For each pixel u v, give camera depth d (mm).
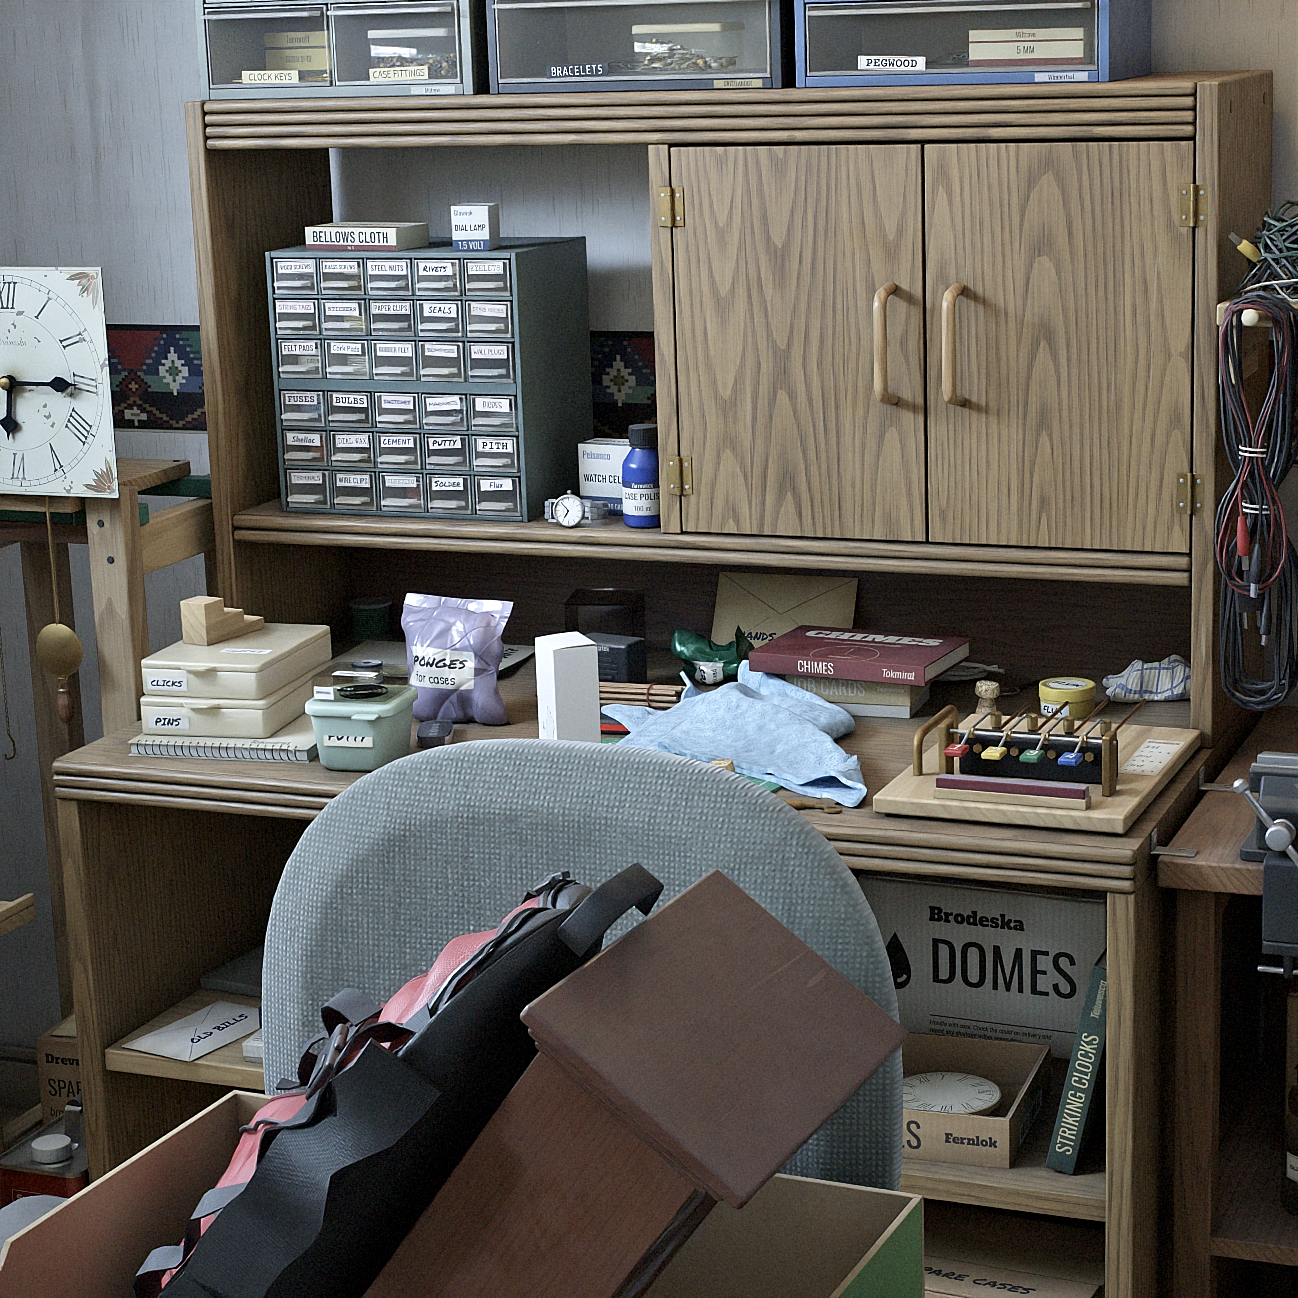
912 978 2824
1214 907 2437
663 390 2779
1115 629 2931
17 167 3352
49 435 2841
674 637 2966
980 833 2414
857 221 2663
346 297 2918
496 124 2780
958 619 2994
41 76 3311
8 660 3521
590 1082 1292
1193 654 2634
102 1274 1575
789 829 1564
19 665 3516
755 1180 1275
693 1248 1579
